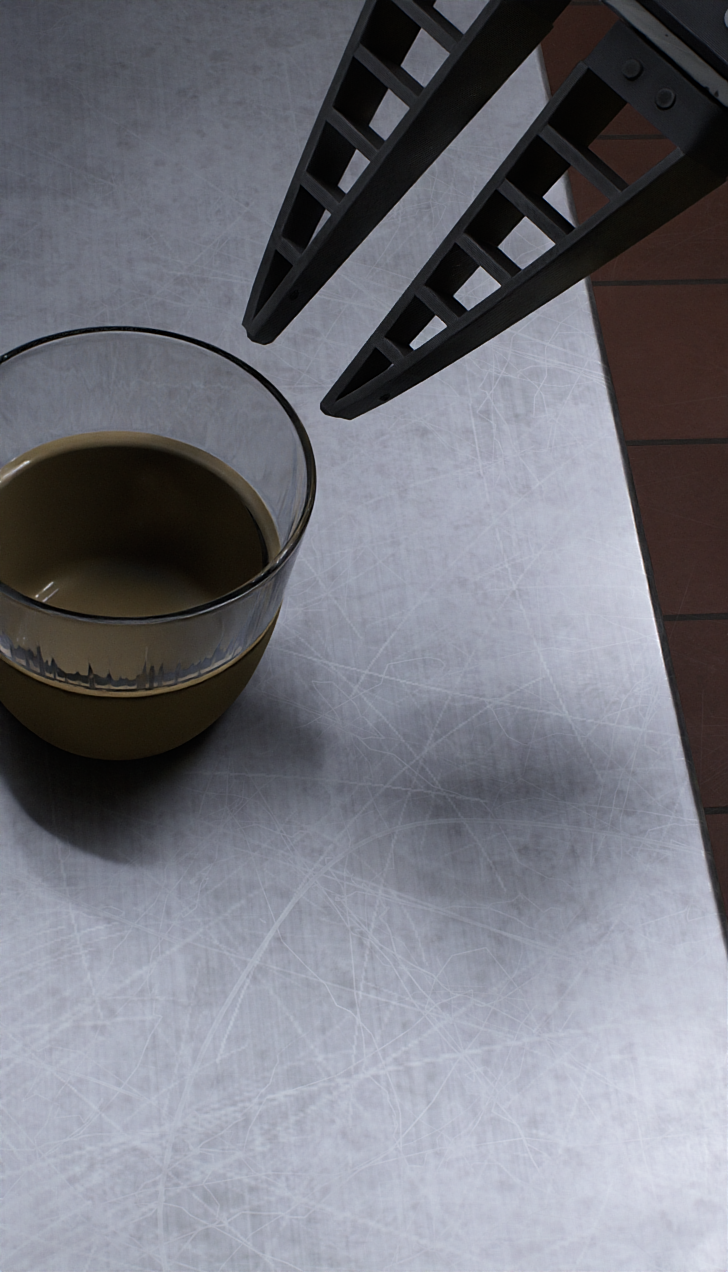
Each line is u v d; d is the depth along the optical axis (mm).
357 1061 651
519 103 852
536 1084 651
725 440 1967
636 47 621
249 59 855
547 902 681
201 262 802
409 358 650
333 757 702
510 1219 630
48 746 697
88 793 690
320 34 864
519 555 746
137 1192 627
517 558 745
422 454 765
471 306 800
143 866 679
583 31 2216
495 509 755
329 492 754
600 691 721
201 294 794
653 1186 638
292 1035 654
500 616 733
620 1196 636
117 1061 646
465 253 651
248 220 813
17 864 676
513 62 661
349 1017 658
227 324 788
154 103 840
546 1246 627
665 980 671
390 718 711
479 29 638
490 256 640
